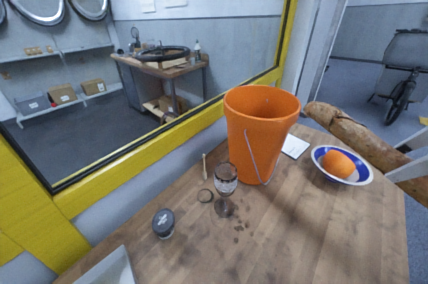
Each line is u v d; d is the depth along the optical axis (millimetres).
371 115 2581
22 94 2871
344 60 5209
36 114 2779
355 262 426
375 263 422
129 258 442
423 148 1954
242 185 630
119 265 440
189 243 479
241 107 672
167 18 2230
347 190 592
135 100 2823
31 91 2940
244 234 491
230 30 1624
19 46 2673
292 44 1288
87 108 3261
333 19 1947
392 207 536
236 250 460
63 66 3146
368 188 595
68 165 2001
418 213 1360
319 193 588
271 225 508
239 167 600
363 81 3726
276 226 505
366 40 4761
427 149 1937
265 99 648
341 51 5237
